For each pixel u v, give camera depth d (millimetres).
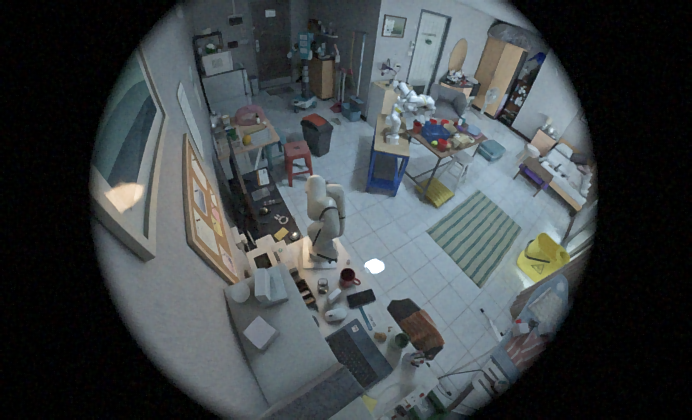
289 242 1508
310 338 498
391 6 2452
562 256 1658
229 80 2292
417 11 2676
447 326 1620
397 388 784
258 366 433
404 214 2452
